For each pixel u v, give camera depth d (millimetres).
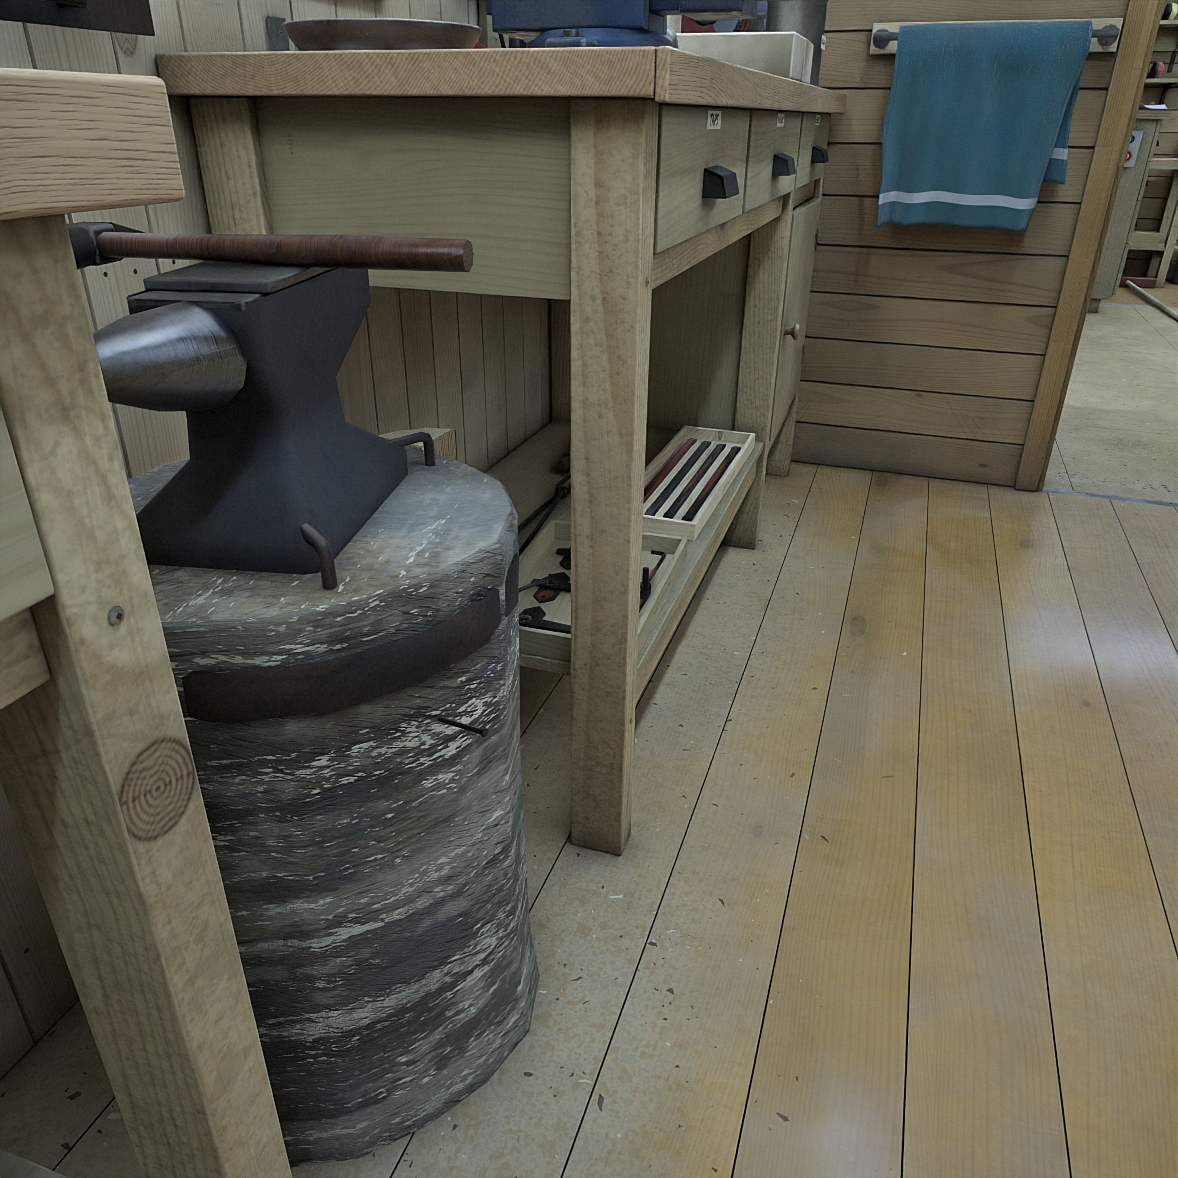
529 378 1903
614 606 1016
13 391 309
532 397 1936
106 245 674
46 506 329
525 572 1336
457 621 668
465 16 1426
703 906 1106
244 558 644
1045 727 1439
